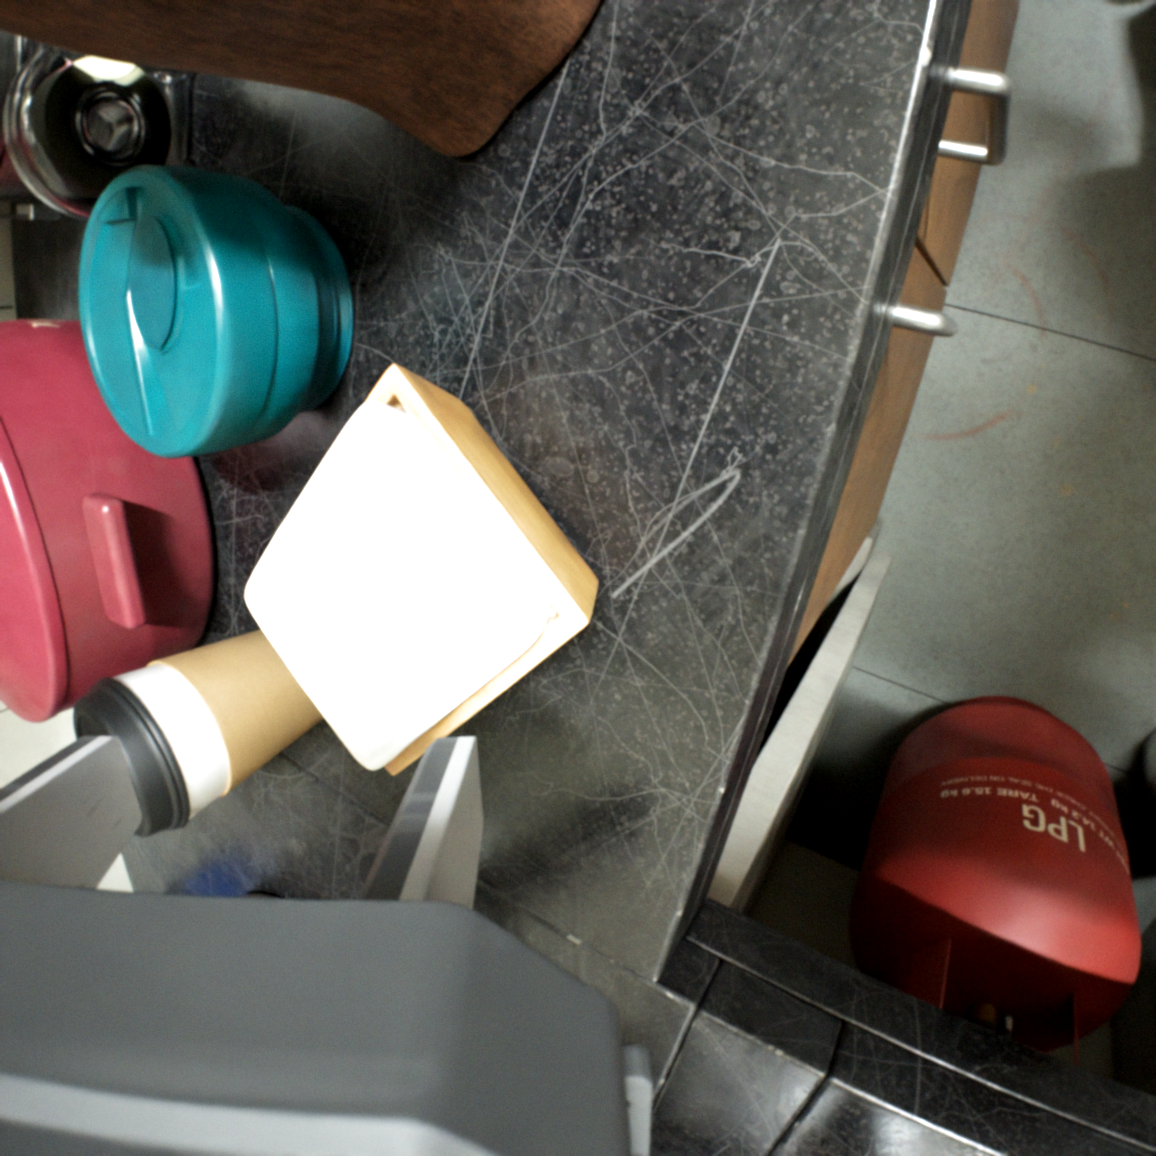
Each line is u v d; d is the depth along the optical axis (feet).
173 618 1.077
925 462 3.050
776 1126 0.920
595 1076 0.186
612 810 0.865
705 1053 0.937
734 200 0.570
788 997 0.948
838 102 0.505
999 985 1.968
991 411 2.847
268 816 1.341
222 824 1.476
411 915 0.197
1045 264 2.561
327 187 0.775
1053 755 2.533
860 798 3.737
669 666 0.755
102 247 0.719
